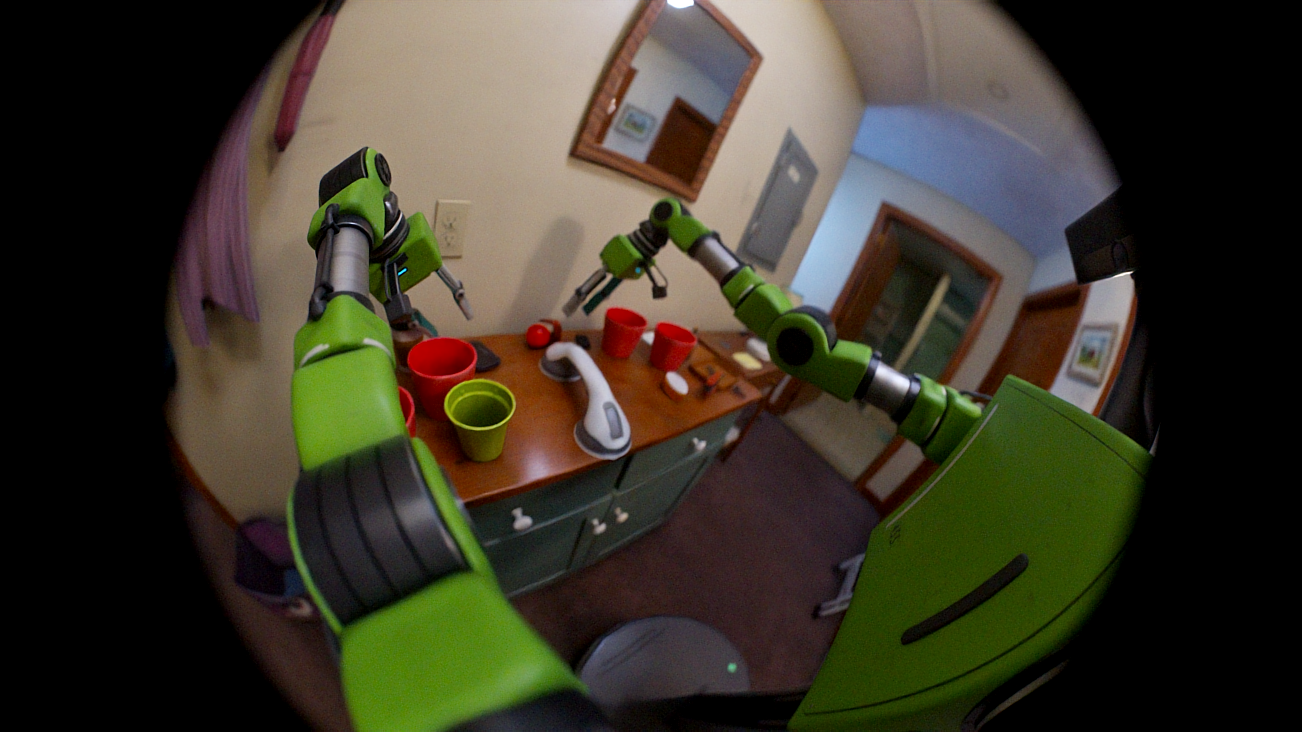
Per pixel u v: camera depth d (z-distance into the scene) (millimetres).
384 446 82
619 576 946
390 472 73
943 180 987
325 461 64
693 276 955
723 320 1266
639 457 555
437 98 225
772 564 1180
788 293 1200
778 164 833
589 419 430
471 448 308
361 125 158
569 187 514
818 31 428
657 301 921
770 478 1748
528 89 315
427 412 338
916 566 135
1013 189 457
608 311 678
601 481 514
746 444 1979
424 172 304
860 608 157
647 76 399
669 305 970
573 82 350
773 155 795
